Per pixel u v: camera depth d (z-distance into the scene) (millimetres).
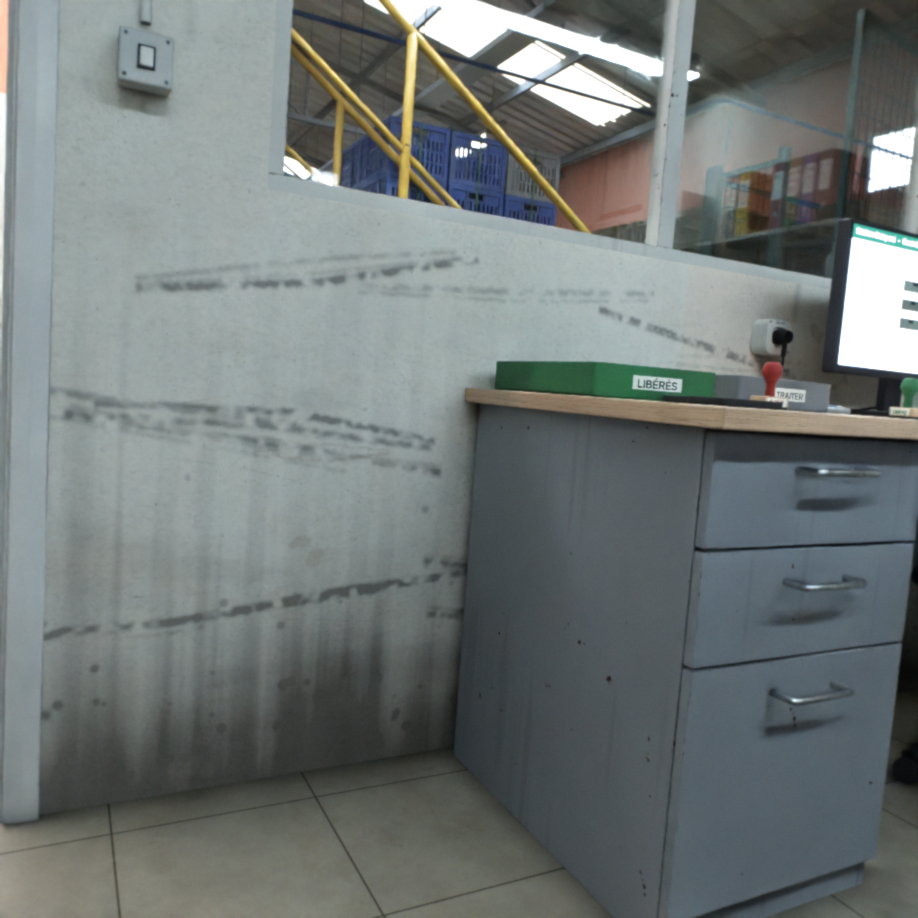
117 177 1214
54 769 1267
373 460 1458
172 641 1329
